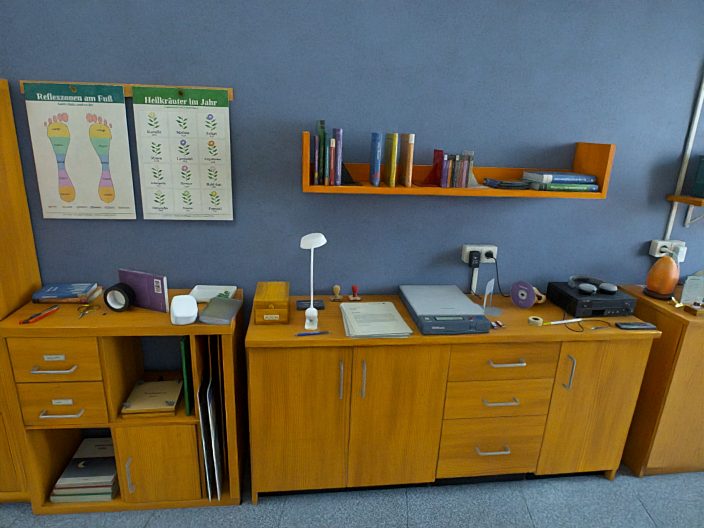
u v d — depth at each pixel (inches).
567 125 74.03
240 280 75.55
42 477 67.02
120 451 65.46
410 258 77.86
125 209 69.20
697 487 77.13
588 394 70.88
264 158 70.11
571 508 72.12
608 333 66.93
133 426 64.66
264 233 73.64
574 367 67.00
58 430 71.85
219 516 68.39
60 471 72.32
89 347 60.17
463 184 67.72
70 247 70.73
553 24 69.02
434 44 67.96
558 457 74.08
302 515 69.19
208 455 69.01
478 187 68.74
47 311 62.25
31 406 61.75
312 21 65.13
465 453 71.54
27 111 63.59
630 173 77.84
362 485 71.09
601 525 69.03
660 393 74.38
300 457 68.13
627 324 68.56
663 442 75.98
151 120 65.87
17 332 58.26
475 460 72.21
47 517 66.73
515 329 67.07
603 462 75.60
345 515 69.49
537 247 80.01
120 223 70.52
